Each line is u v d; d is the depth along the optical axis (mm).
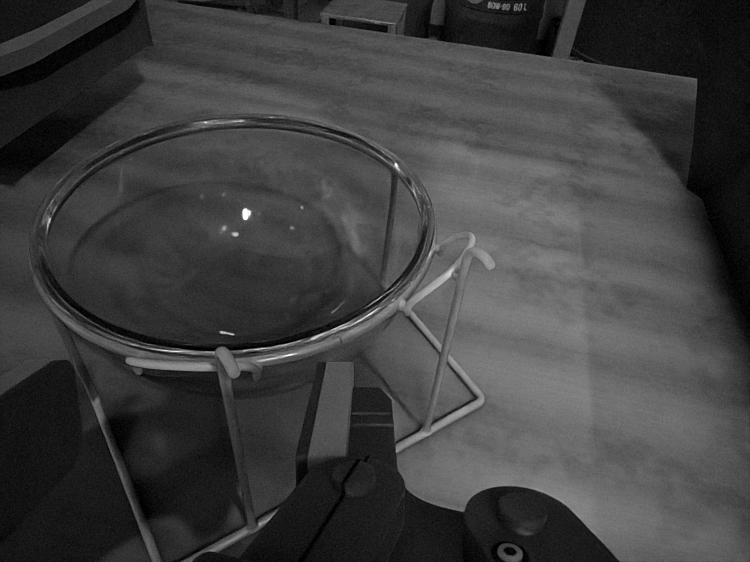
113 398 246
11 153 381
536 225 358
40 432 99
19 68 292
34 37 300
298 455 74
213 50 529
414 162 404
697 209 382
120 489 216
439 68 531
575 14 1671
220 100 456
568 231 355
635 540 214
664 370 276
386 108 464
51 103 330
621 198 387
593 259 336
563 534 57
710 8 320
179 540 204
